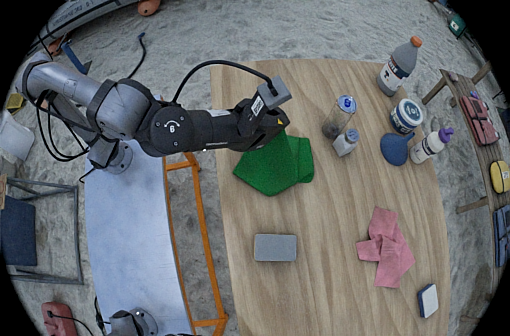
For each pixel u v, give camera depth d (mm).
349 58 1756
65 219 1345
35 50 1446
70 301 1179
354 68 788
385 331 546
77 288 1215
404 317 556
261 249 584
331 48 1779
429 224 637
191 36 1788
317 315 568
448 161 1534
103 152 546
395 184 670
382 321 556
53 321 955
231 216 637
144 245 605
